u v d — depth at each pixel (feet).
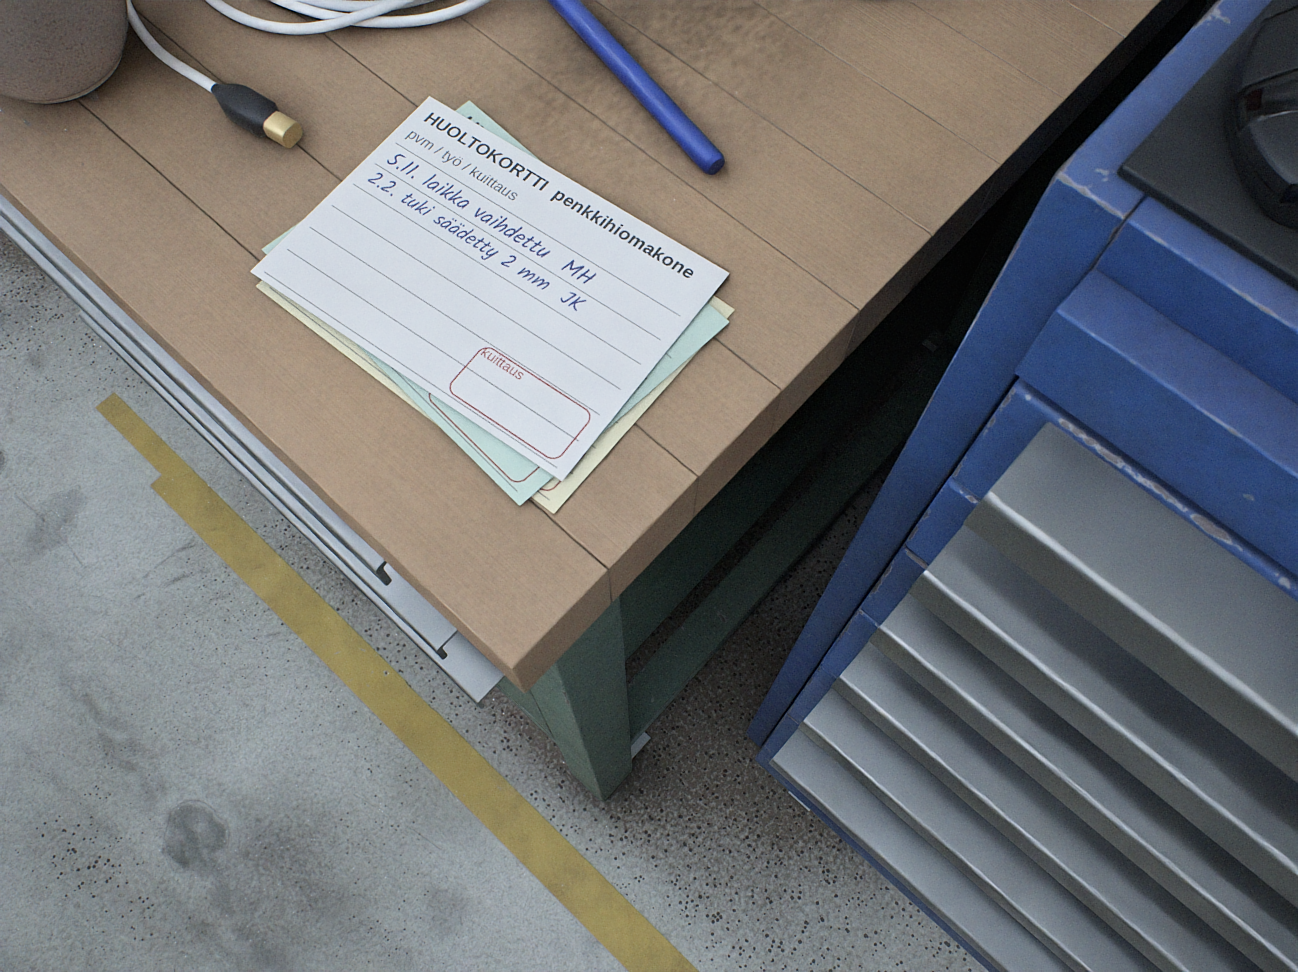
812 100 1.417
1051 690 1.225
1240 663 0.957
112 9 1.328
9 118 1.398
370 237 1.313
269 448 1.330
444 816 3.808
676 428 1.224
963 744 1.744
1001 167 1.386
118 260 1.312
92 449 4.371
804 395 1.361
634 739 3.374
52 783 3.846
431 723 3.936
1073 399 1.001
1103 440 1.031
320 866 3.740
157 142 1.384
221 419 1.612
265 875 3.727
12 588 4.135
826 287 1.301
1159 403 0.921
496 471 1.194
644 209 1.346
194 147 1.381
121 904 3.687
